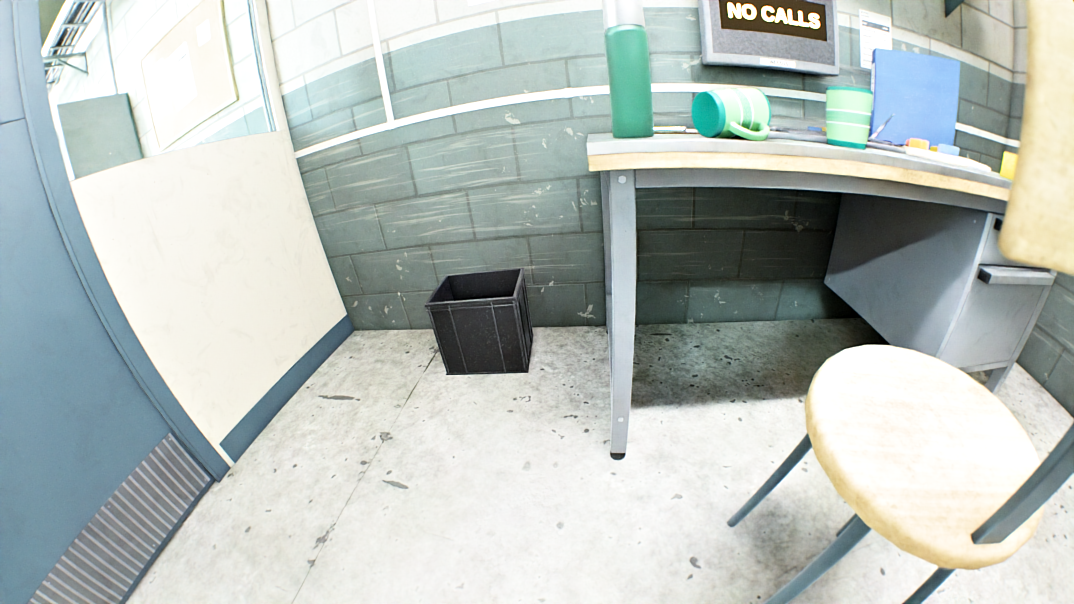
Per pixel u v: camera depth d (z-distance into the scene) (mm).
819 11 614
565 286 1349
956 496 163
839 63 740
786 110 875
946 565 134
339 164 1213
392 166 1195
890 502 190
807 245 1089
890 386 296
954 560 129
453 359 1205
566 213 1201
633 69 487
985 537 114
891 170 368
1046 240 58
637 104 517
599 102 990
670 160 446
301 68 1015
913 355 325
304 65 1008
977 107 602
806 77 800
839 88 403
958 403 238
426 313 1518
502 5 861
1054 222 53
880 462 225
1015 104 494
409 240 1346
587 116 1020
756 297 1235
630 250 566
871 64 658
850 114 409
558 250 1278
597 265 1284
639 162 456
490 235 1287
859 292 848
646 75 496
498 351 1170
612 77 512
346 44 962
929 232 536
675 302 1308
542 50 927
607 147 452
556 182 1150
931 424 234
